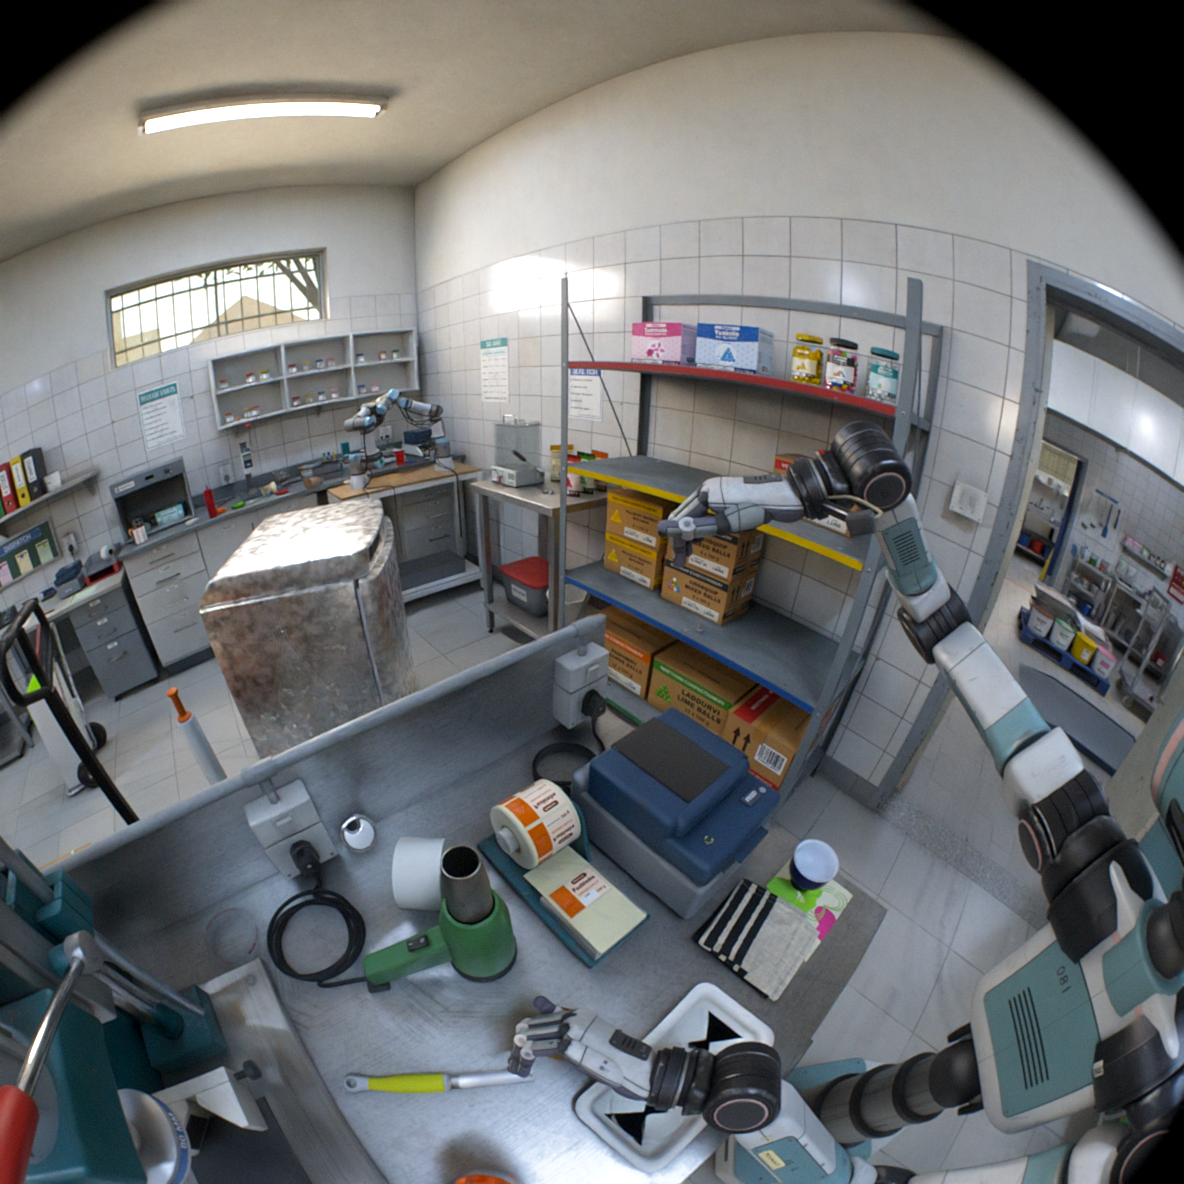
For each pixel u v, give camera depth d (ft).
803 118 1.981
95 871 1.374
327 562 4.480
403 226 7.780
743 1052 1.019
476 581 11.384
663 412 5.986
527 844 1.856
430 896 1.818
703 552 5.322
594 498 6.785
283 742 5.564
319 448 9.923
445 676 8.251
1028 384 2.125
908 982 3.470
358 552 4.534
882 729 5.114
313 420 9.458
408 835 2.336
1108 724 6.044
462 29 1.720
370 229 7.406
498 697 2.540
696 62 2.064
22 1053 0.330
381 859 2.210
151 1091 0.935
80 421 5.767
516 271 6.608
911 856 4.811
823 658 4.983
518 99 3.667
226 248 5.778
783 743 4.947
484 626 9.619
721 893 2.019
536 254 6.090
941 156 1.232
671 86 2.592
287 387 8.176
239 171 4.187
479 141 5.172
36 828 4.825
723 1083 0.928
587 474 5.554
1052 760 0.942
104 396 5.894
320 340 8.248
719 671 6.085
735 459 5.465
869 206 2.324
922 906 4.190
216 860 1.810
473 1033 1.533
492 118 4.290
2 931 0.491
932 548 3.839
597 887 1.951
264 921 1.862
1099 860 0.606
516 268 6.569
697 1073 0.997
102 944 0.888
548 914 1.921
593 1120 1.187
